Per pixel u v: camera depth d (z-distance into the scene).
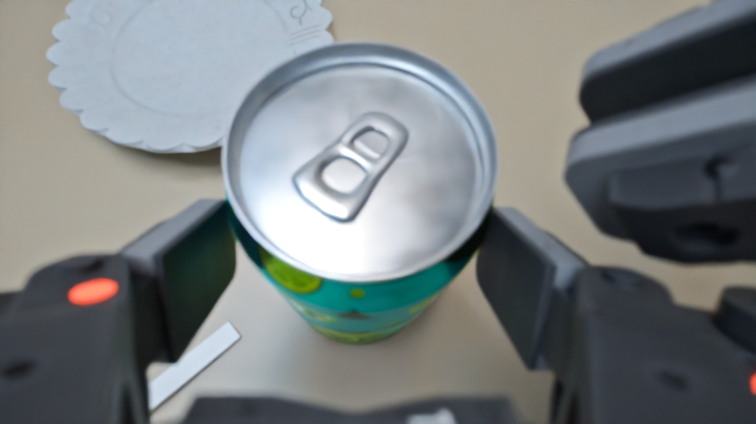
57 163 0.206
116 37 0.220
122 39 0.222
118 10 0.225
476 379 0.173
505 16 0.259
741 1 0.051
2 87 0.223
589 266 0.064
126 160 0.208
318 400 0.167
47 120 0.216
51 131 0.213
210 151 0.212
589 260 0.196
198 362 0.168
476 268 0.106
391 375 0.172
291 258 0.074
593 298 0.054
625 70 0.059
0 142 0.209
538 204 0.207
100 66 0.210
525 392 0.172
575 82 0.240
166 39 0.227
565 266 0.067
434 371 0.174
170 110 0.204
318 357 0.174
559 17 0.261
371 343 0.177
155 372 0.169
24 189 0.199
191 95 0.212
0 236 0.190
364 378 0.171
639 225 0.052
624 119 0.053
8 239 0.189
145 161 0.208
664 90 0.060
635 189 0.050
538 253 0.071
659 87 0.060
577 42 0.253
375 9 0.257
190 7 0.236
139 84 0.212
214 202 0.093
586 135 0.056
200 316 0.081
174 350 0.070
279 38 0.227
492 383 0.173
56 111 0.218
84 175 0.204
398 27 0.252
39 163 0.205
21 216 0.194
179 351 0.072
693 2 0.272
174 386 0.163
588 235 0.201
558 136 0.224
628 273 0.058
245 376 0.170
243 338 0.176
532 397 0.171
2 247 0.187
